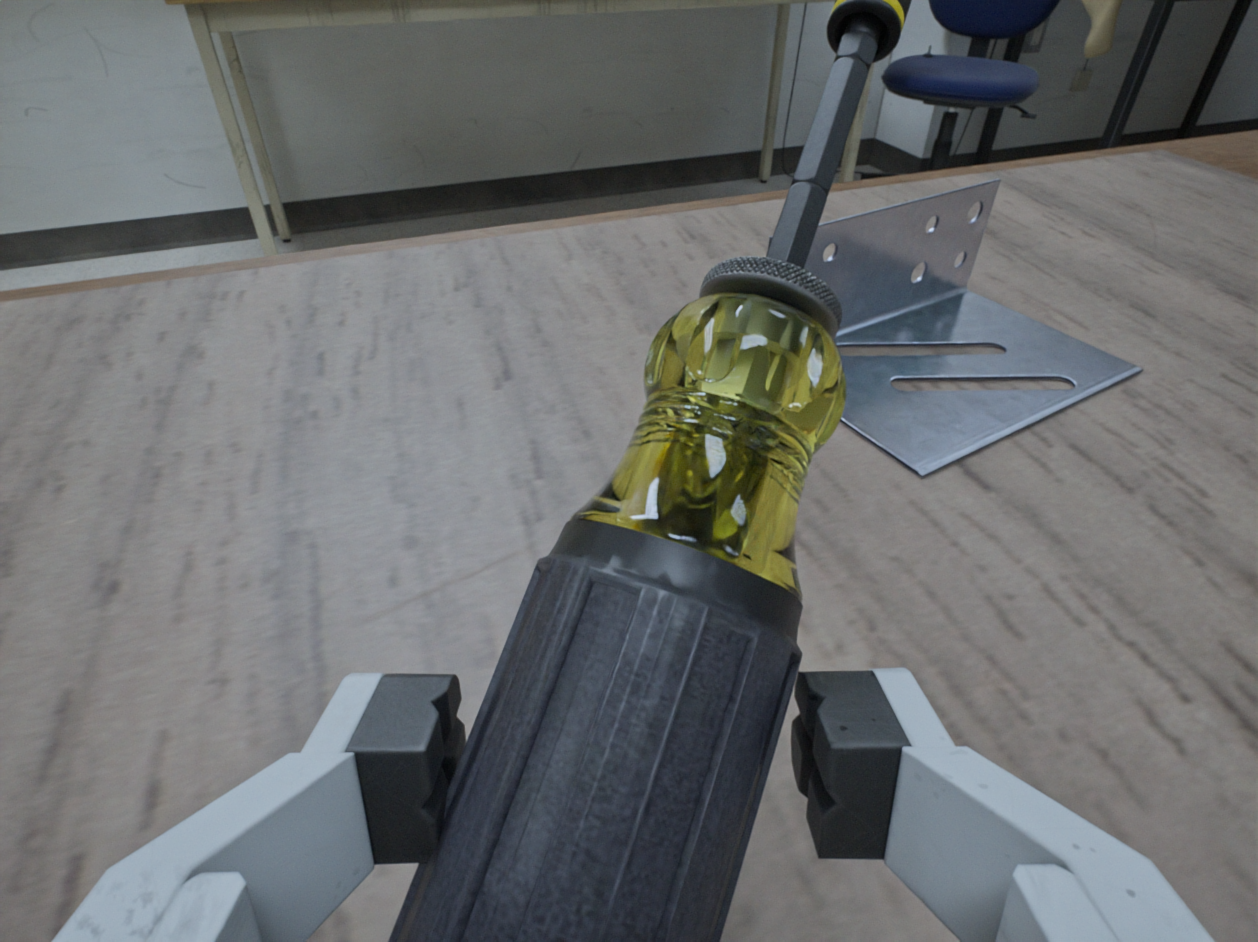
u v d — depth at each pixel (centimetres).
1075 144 296.2
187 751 18.9
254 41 207.7
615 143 261.1
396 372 33.4
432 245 44.8
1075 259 43.6
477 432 29.8
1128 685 20.5
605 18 235.9
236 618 22.3
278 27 161.2
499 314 37.8
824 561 24.2
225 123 167.7
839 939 15.6
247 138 221.1
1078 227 47.6
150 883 6.7
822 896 16.2
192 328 36.5
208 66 160.4
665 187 276.7
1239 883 16.5
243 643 21.5
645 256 43.7
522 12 175.9
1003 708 19.9
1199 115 296.8
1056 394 31.7
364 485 27.2
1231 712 19.9
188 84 208.3
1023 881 6.6
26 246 217.5
